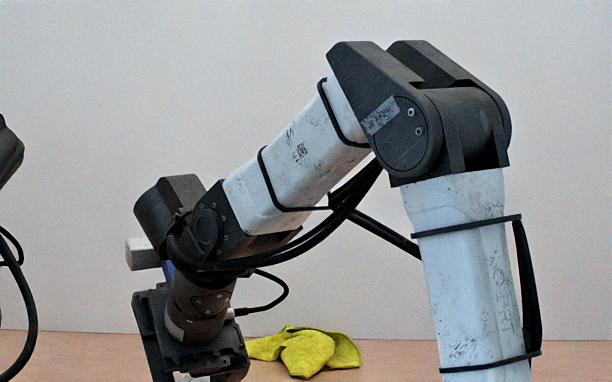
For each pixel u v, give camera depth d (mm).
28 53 1807
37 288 1862
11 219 1845
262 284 1865
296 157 1059
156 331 1253
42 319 1869
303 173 1055
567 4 1806
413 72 967
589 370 1739
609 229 1859
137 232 1850
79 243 1852
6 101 1817
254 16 1803
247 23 1805
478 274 936
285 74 1817
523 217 1854
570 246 1862
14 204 1841
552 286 1872
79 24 1801
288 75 1817
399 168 947
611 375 1716
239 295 1867
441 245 951
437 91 953
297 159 1058
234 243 1113
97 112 1822
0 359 1724
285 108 1825
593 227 1858
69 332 1870
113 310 1868
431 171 941
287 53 1812
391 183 971
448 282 951
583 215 1855
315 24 1806
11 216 1844
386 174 1842
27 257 1854
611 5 1807
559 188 1848
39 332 1864
